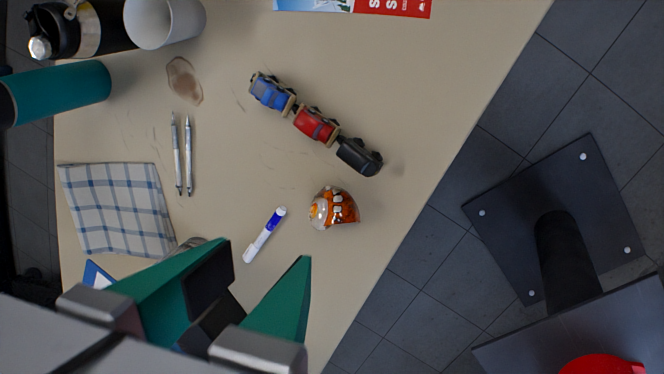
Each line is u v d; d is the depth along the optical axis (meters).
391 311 1.636
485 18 0.416
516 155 1.156
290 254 0.696
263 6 0.464
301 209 0.638
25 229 1.959
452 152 0.524
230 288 0.783
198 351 0.742
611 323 0.625
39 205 1.817
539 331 0.674
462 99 0.480
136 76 0.562
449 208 1.316
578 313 0.632
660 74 0.904
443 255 1.426
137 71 0.557
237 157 0.610
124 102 0.595
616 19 0.861
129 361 0.091
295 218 0.651
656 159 1.036
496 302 1.480
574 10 0.880
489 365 0.747
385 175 0.569
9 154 1.664
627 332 0.626
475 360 1.670
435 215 1.344
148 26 0.460
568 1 0.871
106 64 0.559
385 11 0.436
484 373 1.699
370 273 0.677
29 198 1.807
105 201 0.725
